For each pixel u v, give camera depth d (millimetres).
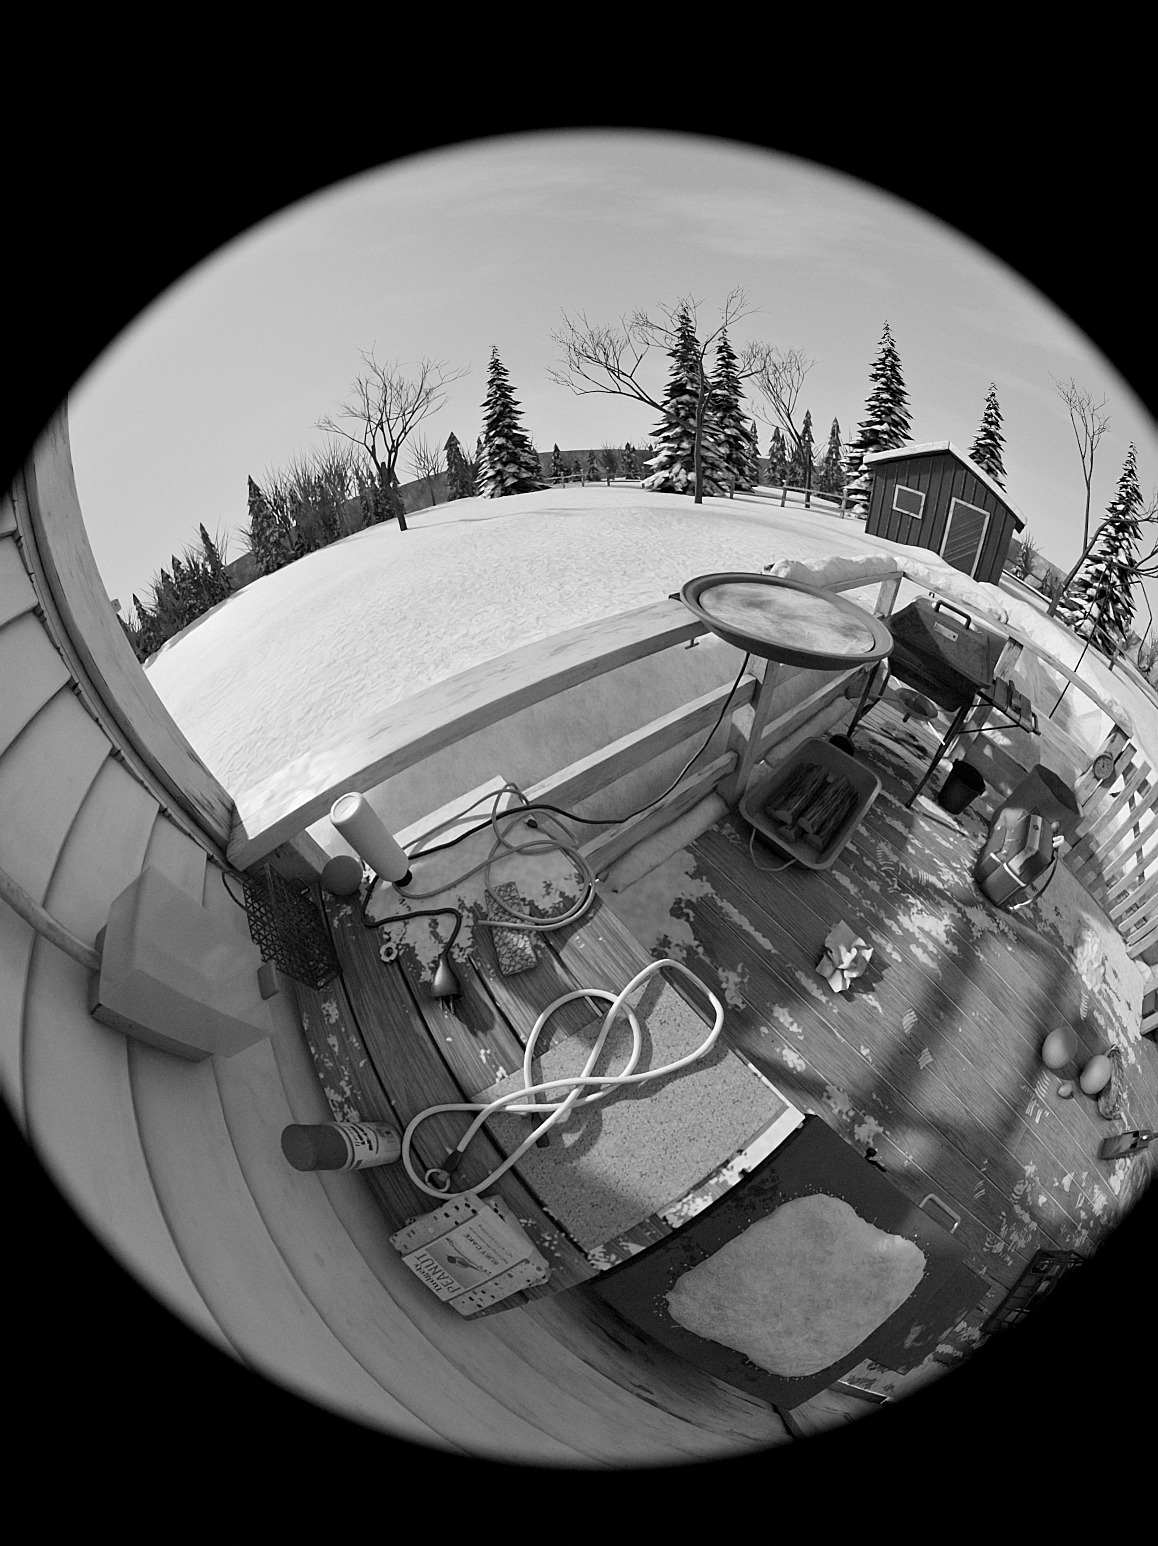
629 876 1331
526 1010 383
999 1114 508
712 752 1460
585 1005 386
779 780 1553
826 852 1319
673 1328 159
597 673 626
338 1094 295
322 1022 355
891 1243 179
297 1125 168
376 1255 144
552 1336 145
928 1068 746
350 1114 280
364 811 382
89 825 129
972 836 1316
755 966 1105
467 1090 319
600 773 884
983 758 1472
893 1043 841
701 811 1474
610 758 873
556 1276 170
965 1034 773
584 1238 203
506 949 419
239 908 366
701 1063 329
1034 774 991
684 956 1153
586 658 604
